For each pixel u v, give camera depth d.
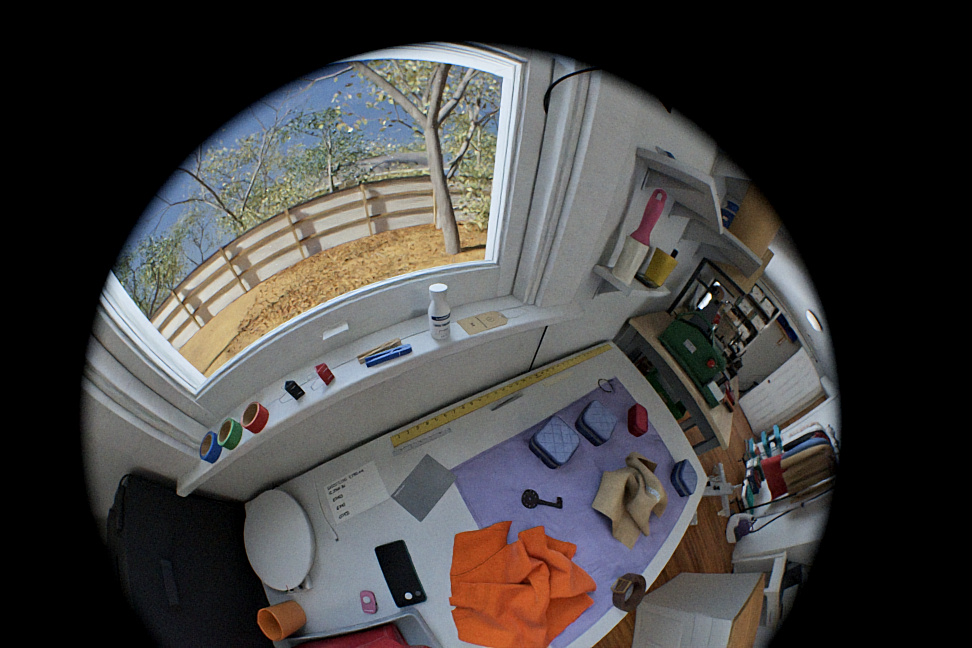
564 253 0.256
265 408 0.235
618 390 0.583
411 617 0.302
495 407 0.524
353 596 0.313
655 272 0.324
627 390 0.587
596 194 0.152
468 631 0.288
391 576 0.338
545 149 0.110
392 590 0.324
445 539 0.388
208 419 0.209
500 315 0.339
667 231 0.248
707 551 0.814
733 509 0.937
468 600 0.316
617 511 0.358
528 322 0.341
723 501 0.902
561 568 0.308
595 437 0.466
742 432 1.447
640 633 0.592
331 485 0.423
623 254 0.255
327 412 0.348
